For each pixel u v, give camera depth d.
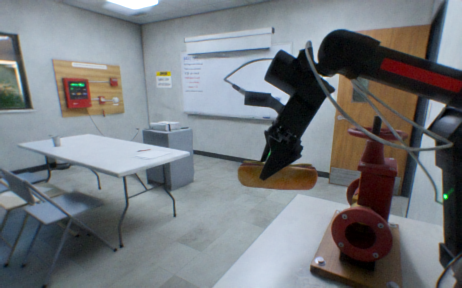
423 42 2.758
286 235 0.762
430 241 0.744
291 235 0.763
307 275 0.598
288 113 0.426
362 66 0.382
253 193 3.250
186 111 5.042
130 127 5.315
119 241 2.082
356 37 0.379
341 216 0.581
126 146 2.598
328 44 0.389
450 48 1.585
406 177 3.163
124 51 4.968
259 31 3.748
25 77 3.717
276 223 0.830
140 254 2.017
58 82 4.036
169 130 3.218
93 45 4.445
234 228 2.419
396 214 2.750
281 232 0.778
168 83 5.145
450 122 0.402
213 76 4.528
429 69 0.372
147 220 2.541
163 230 2.365
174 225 2.456
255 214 2.699
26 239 2.192
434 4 2.774
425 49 2.763
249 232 2.355
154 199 3.028
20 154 3.748
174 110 5.226
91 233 1.856
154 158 2.163
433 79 0.375
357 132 0.596
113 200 2.984
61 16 3.967
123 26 4.881
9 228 2.359
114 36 4.753
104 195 3.119
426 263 0.647
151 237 2.251
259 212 2.745
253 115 4.279
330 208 0.943
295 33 3.652
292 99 0.438
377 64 0.385
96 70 4.529
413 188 2.238
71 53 4.160
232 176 3.880
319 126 3.761
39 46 3.774
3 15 3.386
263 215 2.681
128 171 1.846
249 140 4.443
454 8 1.653
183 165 3.407
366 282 0.550
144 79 5.457
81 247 2.094
